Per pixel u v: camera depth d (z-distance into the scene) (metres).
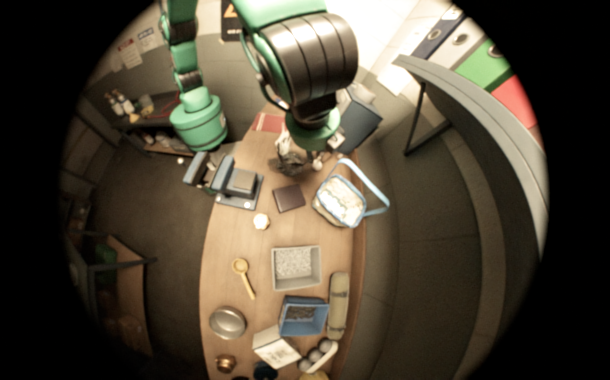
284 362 0.152
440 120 0.148
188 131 0.398
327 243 0.417
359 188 0.485
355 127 0.428
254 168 0.427
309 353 0.214
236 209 0.359
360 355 0.164
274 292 0.304
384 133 0.380
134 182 0.669
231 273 0.285
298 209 0.428
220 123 0.538
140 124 0.319
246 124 1.034
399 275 0.225
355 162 0.544
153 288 0.458
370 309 0.256
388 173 0.358
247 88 0.650
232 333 0.188
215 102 0.430
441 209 0.162
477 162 0.075
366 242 0.391
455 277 0.085
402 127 0.288
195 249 0.860
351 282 0.376
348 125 0.426
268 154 0.467
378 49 0.279
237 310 0.237
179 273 0.692
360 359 0.151
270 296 0.295
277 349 0.174
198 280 0.757
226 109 0.821
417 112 0.144
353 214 0.406
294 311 0.289
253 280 0.300
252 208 0.363
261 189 0.410
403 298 0.179
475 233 0.073
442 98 0.075
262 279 0.310
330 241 0.423
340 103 0.382
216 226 0.319
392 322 0.164
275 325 0.253
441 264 0.127
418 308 0.127
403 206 0.278
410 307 0.147
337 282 0.320
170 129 0.880
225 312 0.223
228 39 0.247
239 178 0.301
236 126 1.048
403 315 0.150
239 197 0.353
